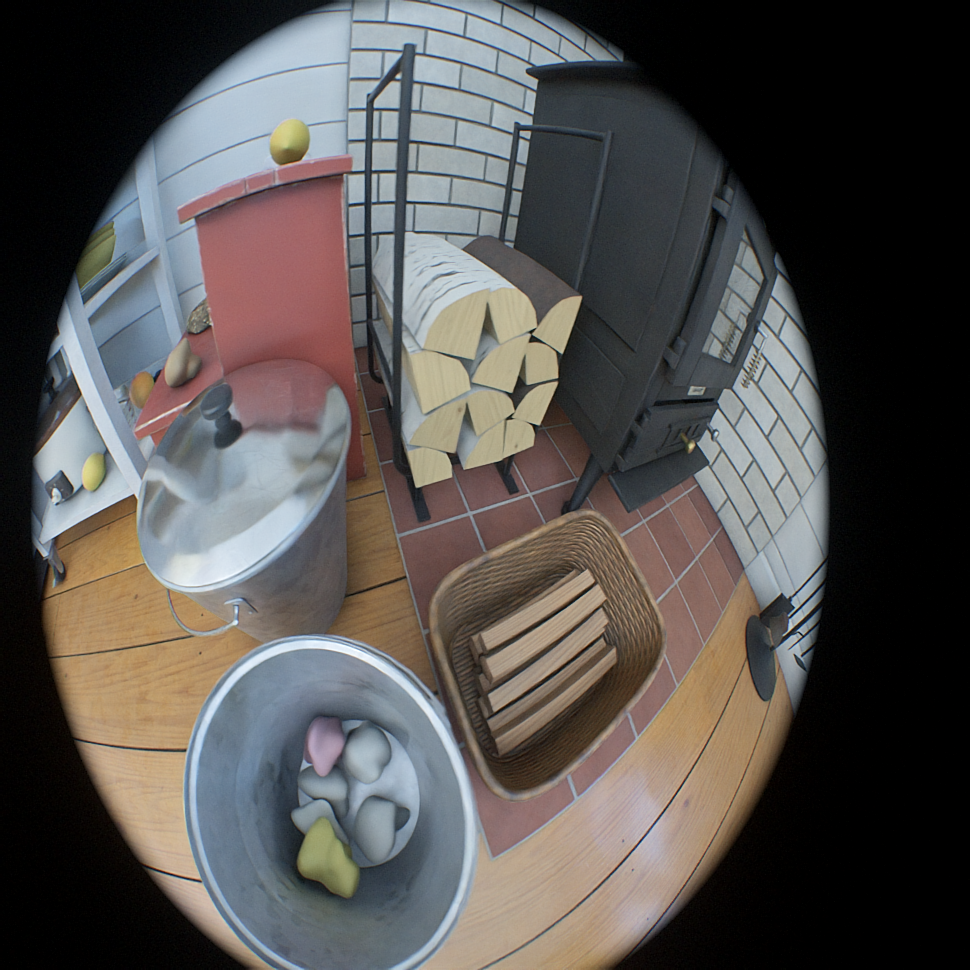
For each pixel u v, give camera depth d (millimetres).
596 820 287
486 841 282
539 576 484
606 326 391
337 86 360
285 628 316
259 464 227
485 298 307
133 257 331
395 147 502
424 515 542
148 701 293
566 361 499
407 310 353
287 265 294
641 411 378
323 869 189
